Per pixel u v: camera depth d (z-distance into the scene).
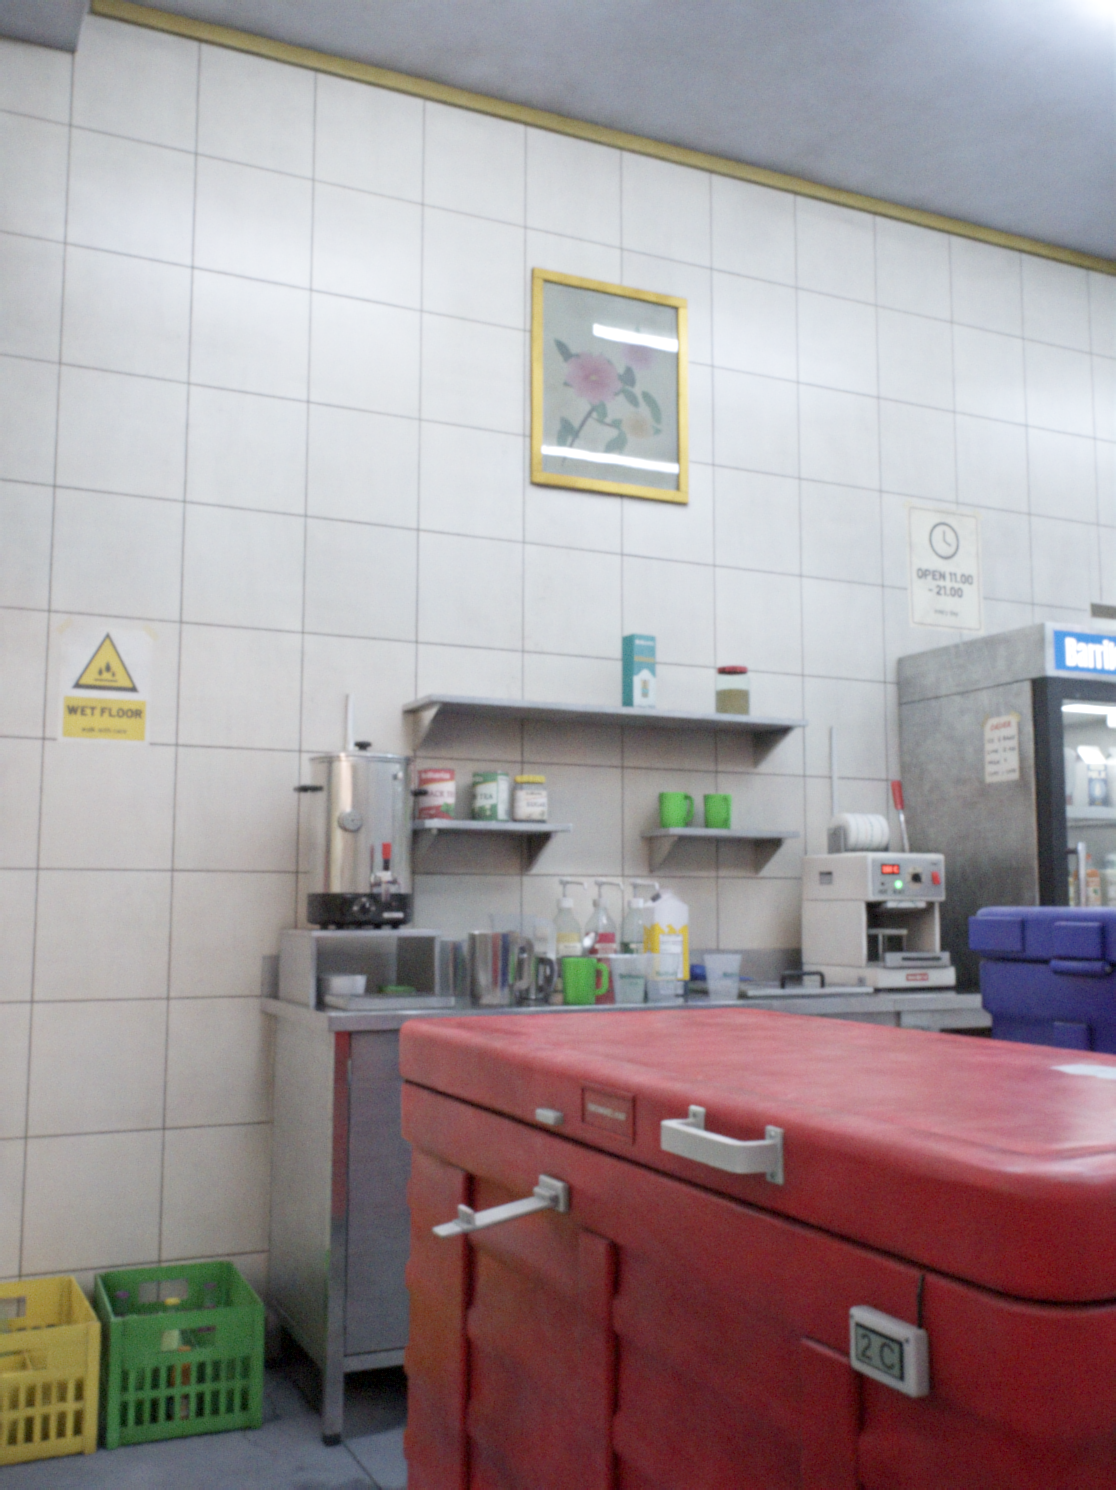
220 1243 3.300
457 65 3.745
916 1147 0.999
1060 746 3.730
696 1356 1.262
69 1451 2.738
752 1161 1.125
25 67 3.379
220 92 3.580
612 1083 1.412
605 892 3.816
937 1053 1.593
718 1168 1.219
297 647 3.521
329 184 3.681
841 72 3.770
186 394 3.466
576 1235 1.508
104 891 3.268
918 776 4.193
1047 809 3.711
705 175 4.193
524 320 3.888
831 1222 1.070
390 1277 2.878
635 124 4.026
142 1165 3.244
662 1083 1.339
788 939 4.049
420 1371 1.905
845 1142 1.063
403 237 3.756
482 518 3.772
